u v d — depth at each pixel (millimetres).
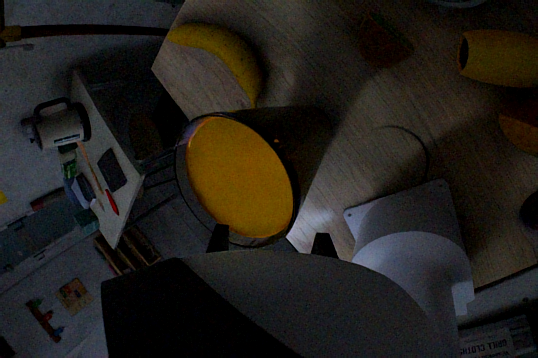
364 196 260
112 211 976
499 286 240
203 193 153
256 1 214
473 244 221
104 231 1212
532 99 117
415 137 209
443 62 170
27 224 1105
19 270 1357
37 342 1303
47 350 1335
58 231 1593
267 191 128
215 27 220
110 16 626
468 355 238
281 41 225
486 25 137
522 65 109
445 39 160
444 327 112
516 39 106
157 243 2558
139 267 2595
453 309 130
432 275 151
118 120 1222
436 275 152
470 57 130
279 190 124
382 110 213
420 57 177
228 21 237
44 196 1098
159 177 1925
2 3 150
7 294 1303
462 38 140
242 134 119
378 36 148
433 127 198
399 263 173
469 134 184
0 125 532
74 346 1562
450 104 182
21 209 957
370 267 202
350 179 259
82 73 685
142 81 983
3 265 1081
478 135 180
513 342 208
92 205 1054
